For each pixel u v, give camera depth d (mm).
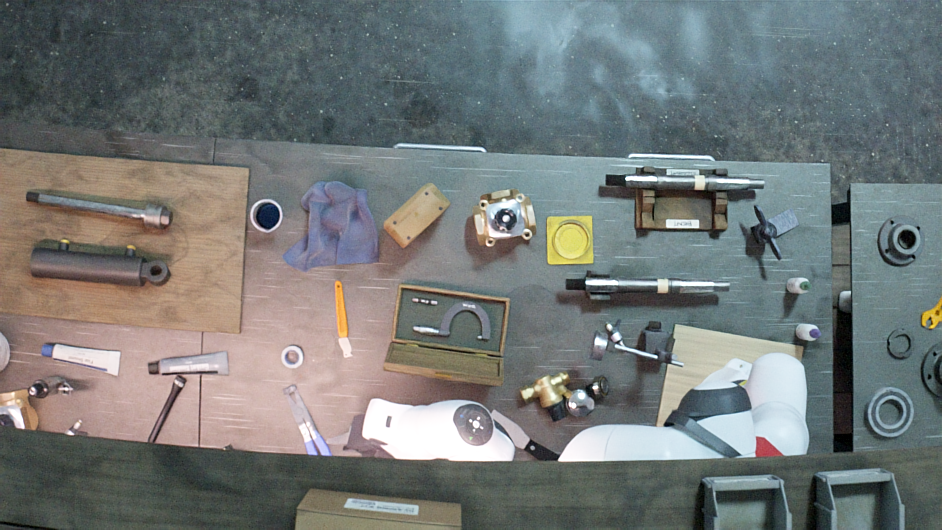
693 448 1458
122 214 1931
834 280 2944
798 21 3348
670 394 2101
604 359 2103
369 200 2087
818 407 2165
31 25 2843
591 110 3139
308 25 3026
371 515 1146
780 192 2269
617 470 1325
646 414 2090
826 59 3335
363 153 2108
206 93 2912
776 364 1795
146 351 1913
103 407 1864
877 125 3314
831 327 2215
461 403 1525
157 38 2919
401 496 1260
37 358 1857
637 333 2130
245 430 1917
